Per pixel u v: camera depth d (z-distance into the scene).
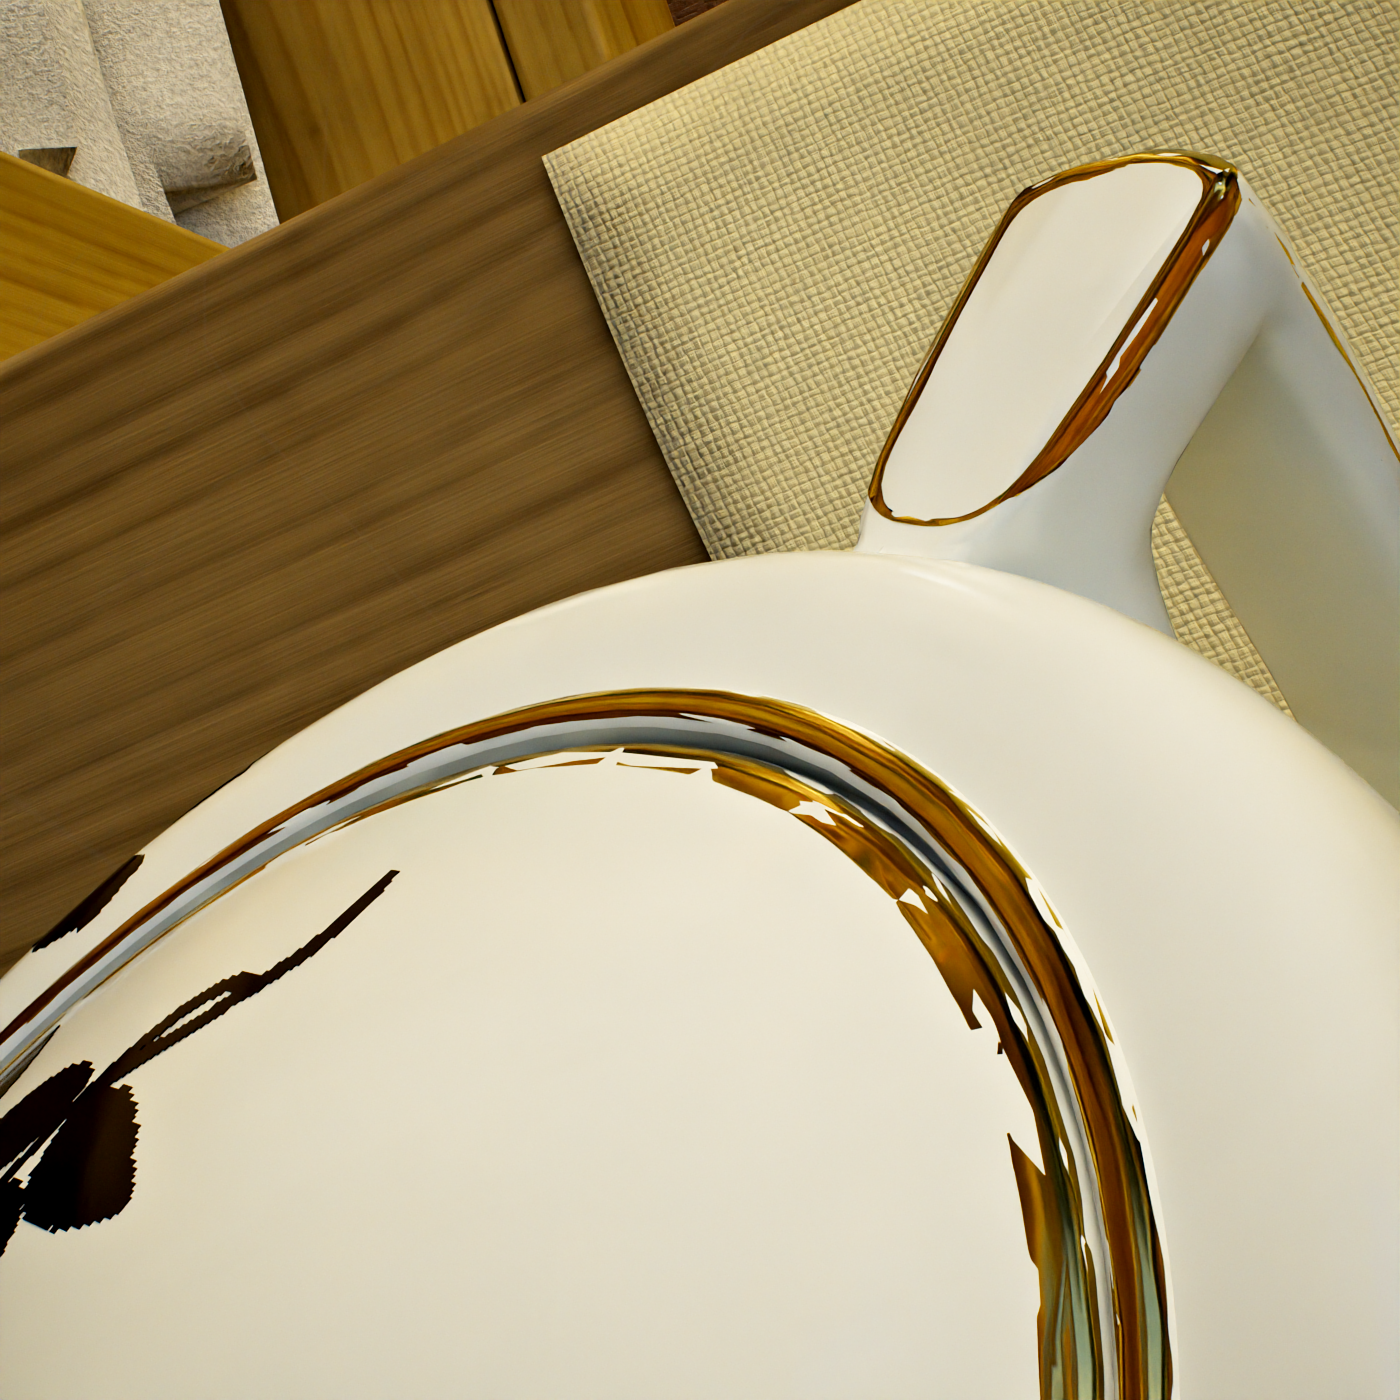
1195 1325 0.090
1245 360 0.130
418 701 0.141
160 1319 0.111
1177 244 0.126
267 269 0.248
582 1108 0.107
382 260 0.244
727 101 0.233
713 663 0.126
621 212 0.235
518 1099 0.109
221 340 0.249
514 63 0.678
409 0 0.689
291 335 0.246
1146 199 0.130
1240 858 0.100
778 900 0.111
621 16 0.687
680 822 0.118
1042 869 0.105
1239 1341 0.089
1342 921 0.097
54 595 0.252
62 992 0.148
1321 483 0.133
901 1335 0.094
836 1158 0.100
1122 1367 0.090
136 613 0.249
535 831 0.123
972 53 0.226
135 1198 0.118
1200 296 0.126
